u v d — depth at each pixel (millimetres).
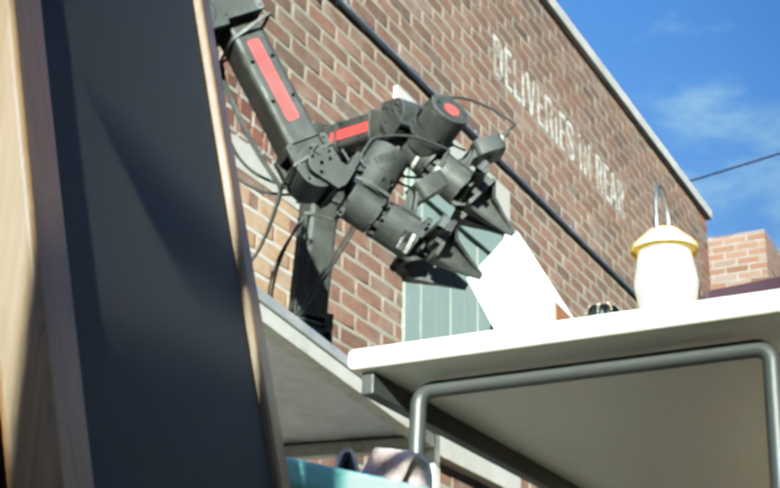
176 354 727
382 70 5457
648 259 1799
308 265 2211
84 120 644
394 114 2051
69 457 484
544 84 7221
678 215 9335
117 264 644
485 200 2010
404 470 1328
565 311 1836
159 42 890
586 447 2162
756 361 1734
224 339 878
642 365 1675
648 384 1835
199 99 1001
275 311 1741
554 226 7002
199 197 907
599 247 7630
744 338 1650
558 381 1728
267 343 1860
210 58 1065
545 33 7373
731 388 1847
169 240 777
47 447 474
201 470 722
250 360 960
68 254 566
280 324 1753
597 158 7861
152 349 675
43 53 574
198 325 804
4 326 493
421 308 5395
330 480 1188
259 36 1820
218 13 1791
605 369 1695
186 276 802
